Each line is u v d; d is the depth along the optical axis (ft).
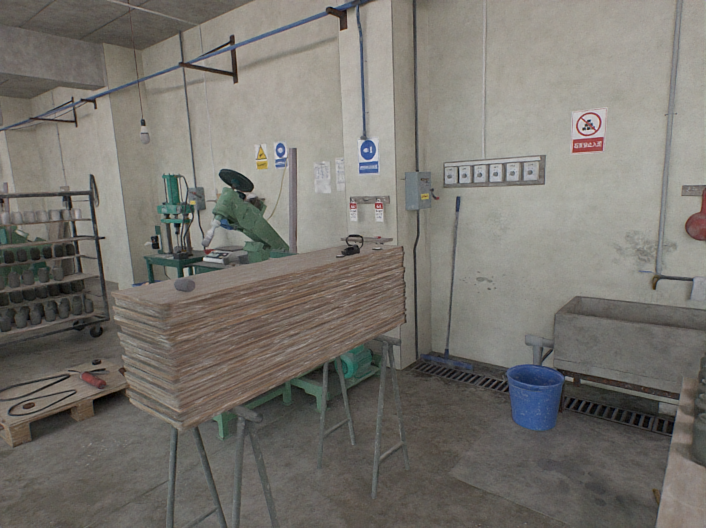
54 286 14.881
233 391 4.732
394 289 6.993
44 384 10.380
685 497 3.103
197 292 4.415
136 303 4.394
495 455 7.715
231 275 5.221
